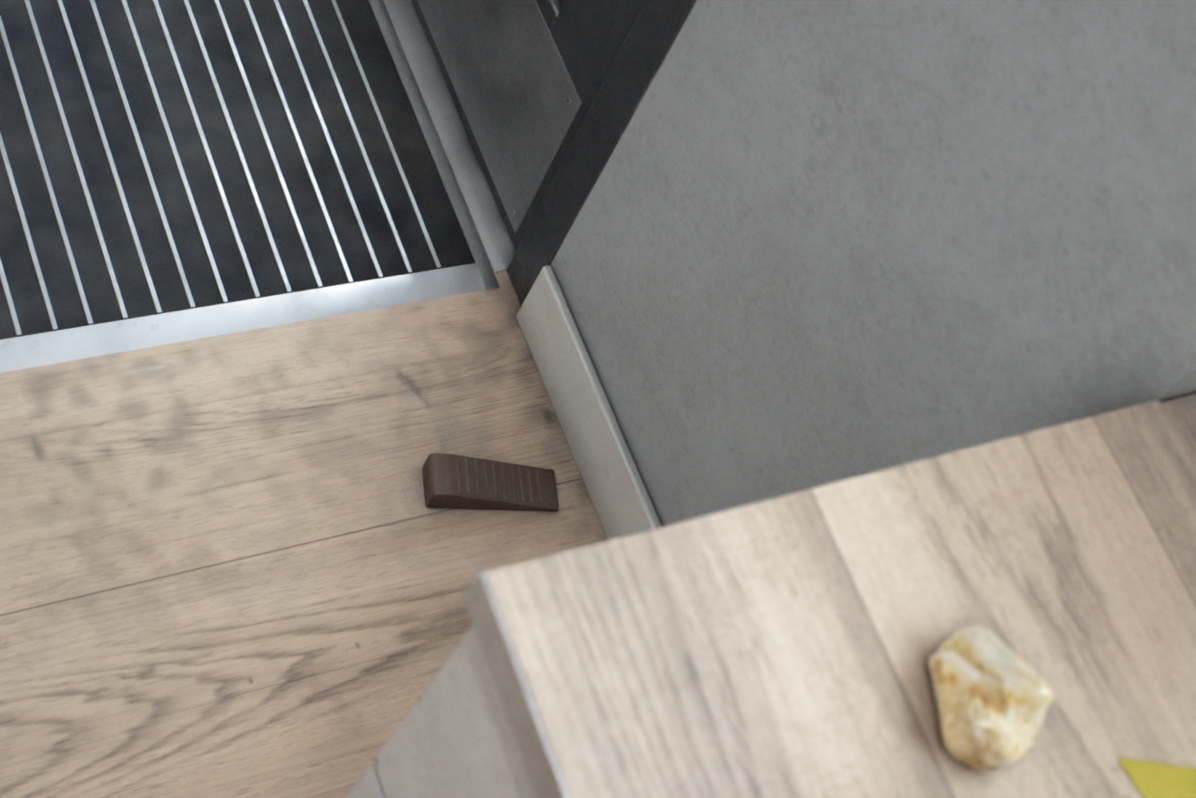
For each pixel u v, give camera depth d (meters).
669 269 1.286
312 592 1.341
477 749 0.761
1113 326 0.877
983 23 0.920
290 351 1.442
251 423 1.396
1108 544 0.797
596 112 1.343
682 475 1.332
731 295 1.212
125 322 1.396
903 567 0.750
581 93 1.384
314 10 1.632
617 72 1.299
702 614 0.703
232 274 1.455
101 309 1.395
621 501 1.417
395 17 1.667
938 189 0.982
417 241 1.539
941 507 0.774
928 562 0.756
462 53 1.581
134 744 1.235
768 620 0.712
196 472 1.358
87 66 1.510
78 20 1.531
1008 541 0.778
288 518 1.366
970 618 0.749
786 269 1.142
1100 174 0.864
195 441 1.371
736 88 1.154
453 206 1.572
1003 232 0.939
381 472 1.415
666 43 1.225
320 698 1.301
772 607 0.716
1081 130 0.870
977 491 0.786
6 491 1.296
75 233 1.422
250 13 1.602
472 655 0.742
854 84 1.034
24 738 1.211
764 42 1.113
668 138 1.249
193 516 1.339
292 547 1.354
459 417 1.468
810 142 1.088
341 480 1.399
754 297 1.185
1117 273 0.867
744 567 0.721
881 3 0.996
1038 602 0.766
